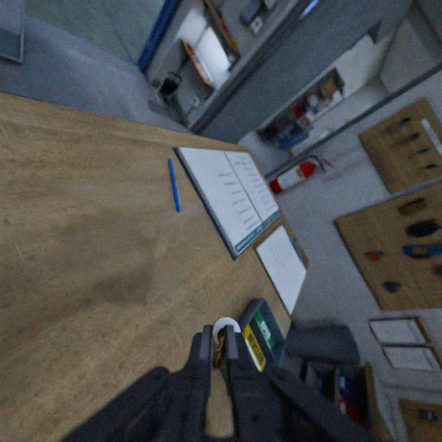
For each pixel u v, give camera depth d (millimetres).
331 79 3787
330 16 1585
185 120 2219
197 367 92
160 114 1994
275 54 1702
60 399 164
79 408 170
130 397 77
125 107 1651
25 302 172
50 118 256
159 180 358
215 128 2398
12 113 226
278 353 374
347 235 1565
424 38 2835
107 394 187
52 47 1354
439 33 2709
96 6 1942
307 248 1819
